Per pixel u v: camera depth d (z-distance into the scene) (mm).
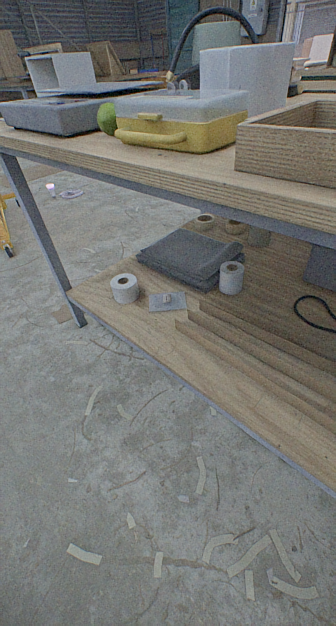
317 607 597
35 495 787
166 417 934
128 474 812
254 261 1204
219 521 718
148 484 790
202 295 1055
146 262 1223
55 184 2870
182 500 755
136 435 895
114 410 964
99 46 3040
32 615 614
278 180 282
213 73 430
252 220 344
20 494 791
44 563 678
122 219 2131
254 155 288
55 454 867
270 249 1269
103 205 2365
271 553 666
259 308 983
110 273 1204
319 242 302
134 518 733
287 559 655
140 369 1086
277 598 611
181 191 331
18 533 725
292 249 1257
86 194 2591
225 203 298
